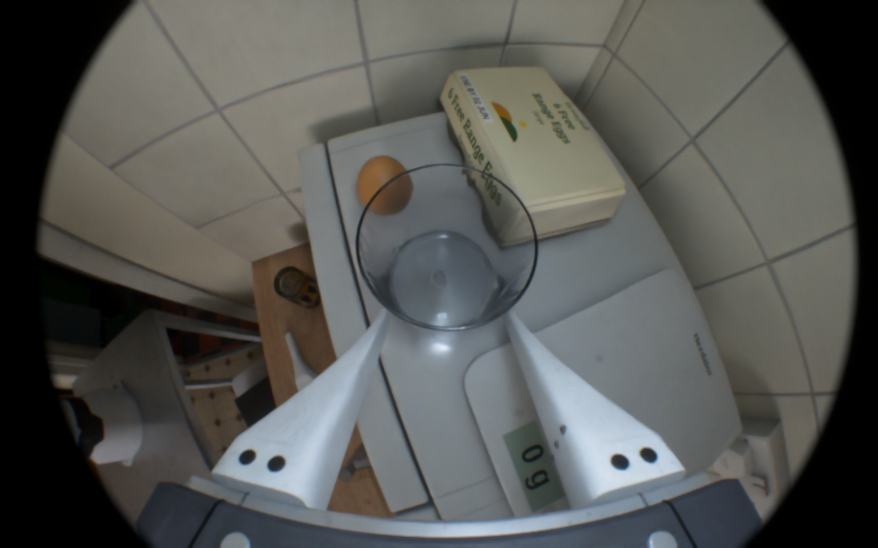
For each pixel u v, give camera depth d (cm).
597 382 16.7
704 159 21.7
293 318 43.1
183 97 16.5
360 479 35.3
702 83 18.5
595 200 16.1
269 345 41.2
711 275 24.6
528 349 9.9
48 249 16.6
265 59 17.6
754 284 19.6
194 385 74.7
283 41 17.0
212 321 124.5
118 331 98.9
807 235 13.4
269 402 87.3
